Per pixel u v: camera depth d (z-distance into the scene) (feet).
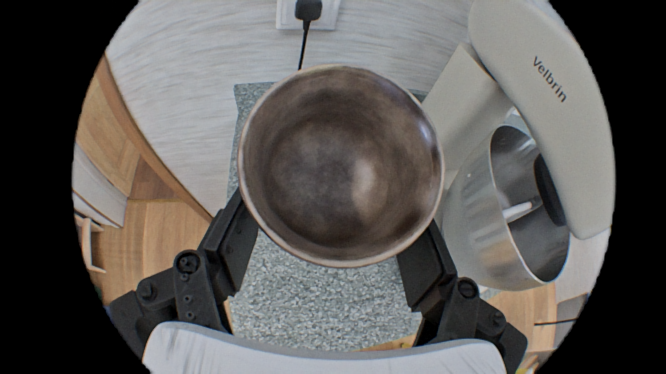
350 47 1.020
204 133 1.383
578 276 3.146
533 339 3.209
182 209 3.601
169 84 0.908
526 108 0.455
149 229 3.184
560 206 0.393
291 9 0.737
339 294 0.881
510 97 0.524
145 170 3.708
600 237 2.447
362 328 0.820
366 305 0.876
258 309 0.779
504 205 0.971
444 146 0.986
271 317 0.775
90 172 1.741
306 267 0.912
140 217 3.213
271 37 0.881
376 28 0.921
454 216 0.701
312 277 0.896
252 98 1.161
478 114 0.772
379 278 0.945
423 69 1.195
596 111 0.184
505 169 0.909
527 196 0.855
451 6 0.765
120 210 2.912
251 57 0.959
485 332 0.174
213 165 1.768
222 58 0.906
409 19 0.870
